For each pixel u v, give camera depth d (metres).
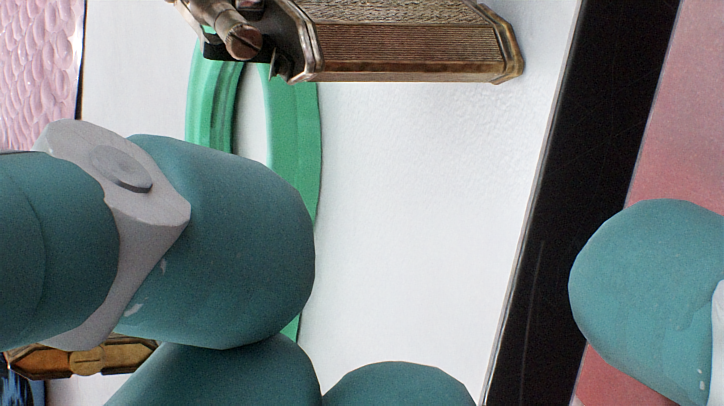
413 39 0.262
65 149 0.149
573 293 0.179
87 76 0.530
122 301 0.153
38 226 0.135
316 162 0.347
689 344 0.165
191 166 0.158
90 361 0.453
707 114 1.715
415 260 0.308
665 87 1.784
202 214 0.156
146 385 0.171
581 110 0.262
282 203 0.166
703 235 0.171
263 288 0.163
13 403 0.573
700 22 1.722
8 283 0.131
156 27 0.458
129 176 0.151
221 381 0.169
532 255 0.273
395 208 0.316
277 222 0.164
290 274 0.165
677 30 1.760
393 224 0.317
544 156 0.265
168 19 0.447
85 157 0.150
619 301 0.173
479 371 0.286
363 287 0.331
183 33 0.435
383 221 0.321
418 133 0.305
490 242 0.281
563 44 0.257
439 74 0.263
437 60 0.261
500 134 0.276
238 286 0.160
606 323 0.175
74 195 0.141
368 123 0.326
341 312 0.342
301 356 0.175
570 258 0.277
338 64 0.254
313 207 0.350
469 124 0.286
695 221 0.173
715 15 1.697
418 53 0.261
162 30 0.453
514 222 0.273
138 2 0.474
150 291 0.154
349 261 0.337
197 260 0.156
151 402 0.169
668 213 0.176
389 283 0.319
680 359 0.166
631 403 1.862
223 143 0.395
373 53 0.257
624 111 0.266
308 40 0.253
